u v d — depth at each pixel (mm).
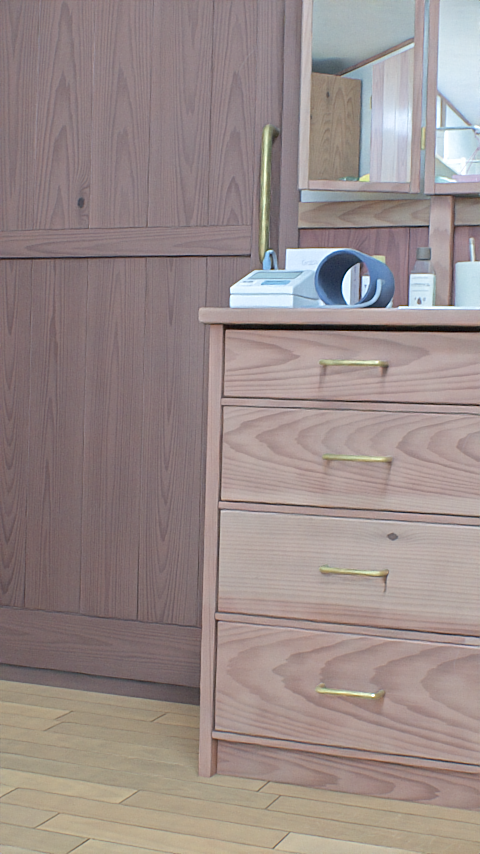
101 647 2729
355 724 1971
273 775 2051
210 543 2054
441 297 2297
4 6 2794
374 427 1950
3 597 2826
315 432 1985
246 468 2028
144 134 2675
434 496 1918
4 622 2816
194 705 2532
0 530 2825
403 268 2363
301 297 2082
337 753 1985
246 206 2595
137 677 2699
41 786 1996
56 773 2064
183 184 2645
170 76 2650
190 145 2637
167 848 1744
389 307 2227
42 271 2772
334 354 1971
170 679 2671
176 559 2669
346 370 1964
